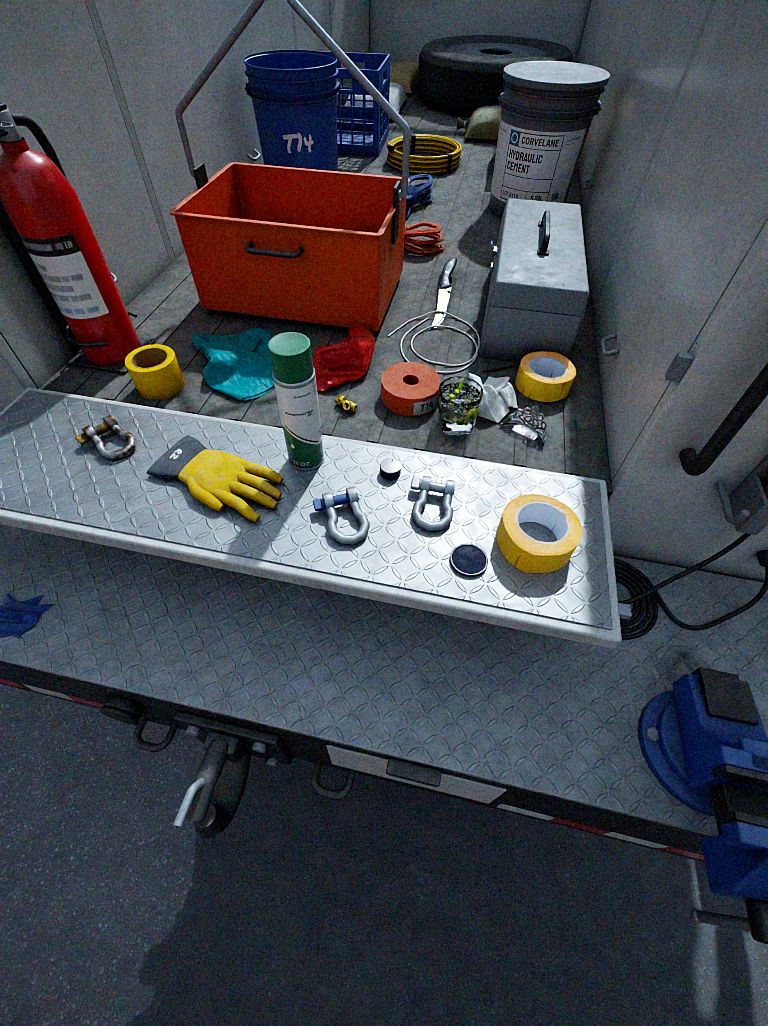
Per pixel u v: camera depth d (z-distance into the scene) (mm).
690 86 887
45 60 968
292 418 778
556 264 1081
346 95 2720
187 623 926
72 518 804
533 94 1406
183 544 776
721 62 770
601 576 743
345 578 740
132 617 933
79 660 880
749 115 647
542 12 2704
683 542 970
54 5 967
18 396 1005
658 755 772
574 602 715
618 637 685
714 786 694
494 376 1126
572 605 712
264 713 825
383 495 841
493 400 1033
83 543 1040
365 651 895
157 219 1368
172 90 1338
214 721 873
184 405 1051
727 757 616
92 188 1132
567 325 1064
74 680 880
